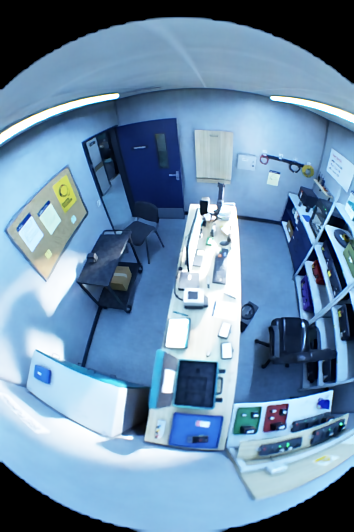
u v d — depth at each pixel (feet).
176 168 8.927
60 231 5.305
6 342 3.006
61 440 1.608
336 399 4.005
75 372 3.629
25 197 3.431
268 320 7.666
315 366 5.176
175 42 0.403
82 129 4.733
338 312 4.544
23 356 3.592
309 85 0.765
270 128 6.106
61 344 5.592
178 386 3.754
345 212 4.129
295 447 1.809
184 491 1.013
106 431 2.775
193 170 9.350
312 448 1.565
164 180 9.682
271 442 2.179
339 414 3.203
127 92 3.727
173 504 0.642
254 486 0.900
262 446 2.097
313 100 1.601
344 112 0.894
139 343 7.590
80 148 5.123
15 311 3.527
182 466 1.934
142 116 6.690
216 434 3.085
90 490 0.550
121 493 0.722
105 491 0.656
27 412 1.860
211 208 7.607
